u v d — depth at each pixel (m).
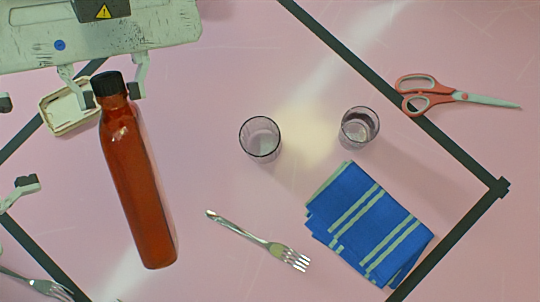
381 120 0.927
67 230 0.921
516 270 0.882
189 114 0.942
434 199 0.904
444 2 0.953
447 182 0.907
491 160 0.910
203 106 0.943
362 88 0.936
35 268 0.914
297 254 0.900
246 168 0.924
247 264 0.901
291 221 0.908
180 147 0.934
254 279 0.897
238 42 0.957
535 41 0.936
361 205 0.899
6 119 0.954
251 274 0.898
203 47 0.958
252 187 0.919
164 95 0.949
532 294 0.876
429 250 0.893
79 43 0.492
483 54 0.936
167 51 0.960
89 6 0.421
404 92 0.922
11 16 0.468
